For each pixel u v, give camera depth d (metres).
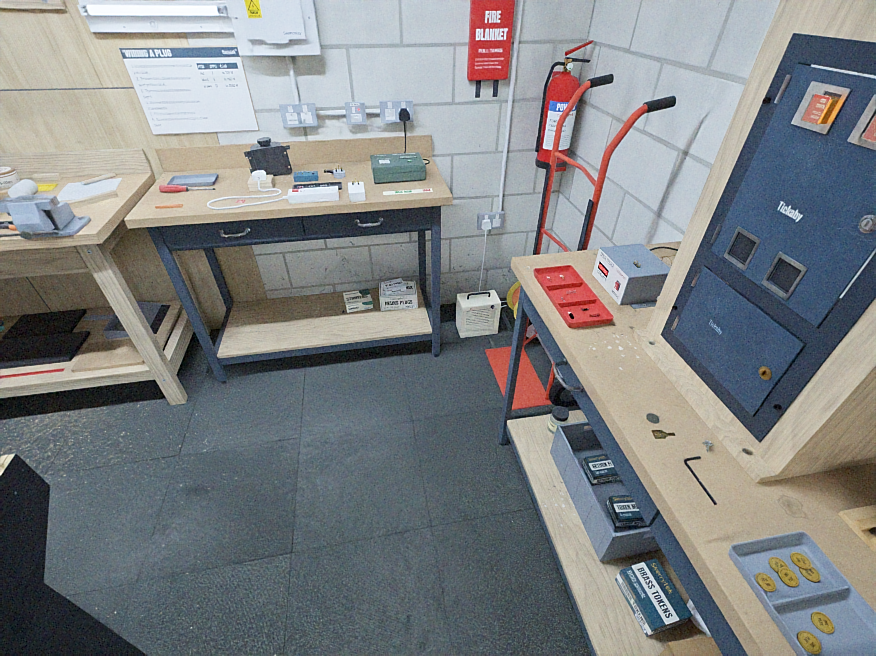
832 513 0.709
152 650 1.312
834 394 0.633
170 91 1.744
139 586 1.447
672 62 1.435
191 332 2.255
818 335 0.642
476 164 2.163
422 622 1.365
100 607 1.401
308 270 2.360
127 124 1.793
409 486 1.724
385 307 2.320
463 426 1.954
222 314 2.433
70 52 1.622
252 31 1.593
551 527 1.418
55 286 2.162
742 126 0.730
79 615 0.782
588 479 1.538
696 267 0.860
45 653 0.703
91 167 1.850
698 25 1.316
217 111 1.815
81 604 1.408
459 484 1.731
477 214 2.331
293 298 2.418
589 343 1.031
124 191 1.741
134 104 1.756
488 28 1.778
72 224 1.480
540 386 2.137
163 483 1.736
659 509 0.745
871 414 0.663
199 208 1.620
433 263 1.940
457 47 1.834
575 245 2.228
